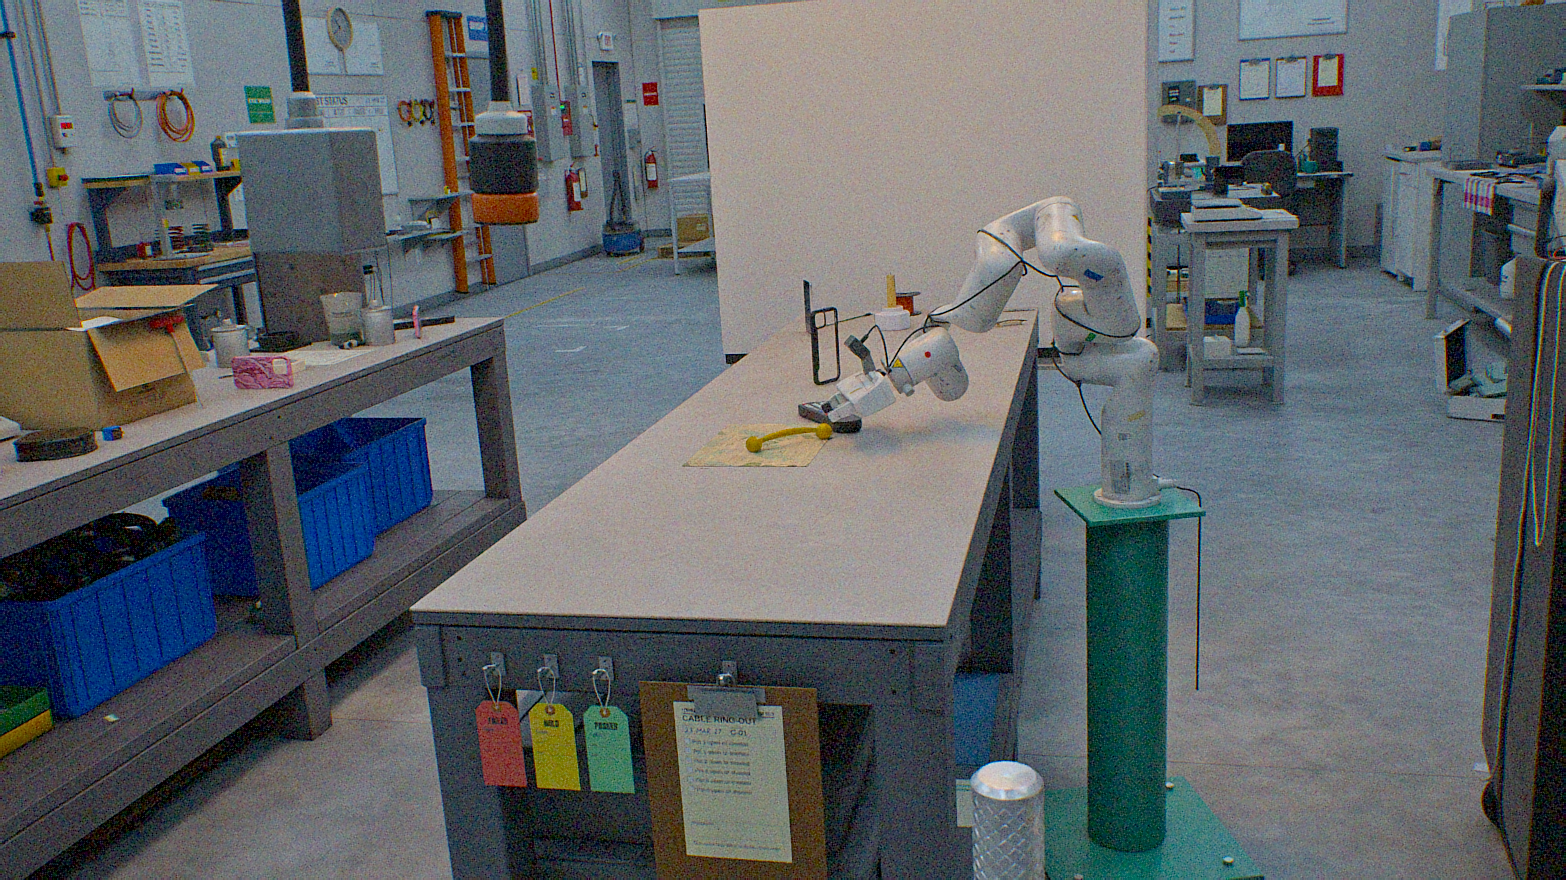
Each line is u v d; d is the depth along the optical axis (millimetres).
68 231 7358
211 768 3263
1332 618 3739
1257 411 6113
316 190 1157
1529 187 6328
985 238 2363
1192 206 6242
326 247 1167
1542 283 2174
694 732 1673
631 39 16256
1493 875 2509
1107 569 2512
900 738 1640
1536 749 2090
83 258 7519
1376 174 10760
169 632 3158
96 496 2674
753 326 4289
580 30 14684
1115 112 3889
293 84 1170
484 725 1747
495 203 1129
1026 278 4065
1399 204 9475
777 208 4176
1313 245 11003
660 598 1727
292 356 3822
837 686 1641
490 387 4315
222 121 8709
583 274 13228
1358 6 10486
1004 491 2742
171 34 8231
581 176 14638
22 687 2855
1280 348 6157
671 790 1704
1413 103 10570
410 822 2949
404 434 4190
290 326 4050
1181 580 4096
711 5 15737
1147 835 2631
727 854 1708
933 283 4130
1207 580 4082
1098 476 5247
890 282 3631
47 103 7265
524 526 2072
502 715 1736
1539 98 7822
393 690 3652
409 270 11053
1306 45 10639
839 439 2488
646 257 14452
